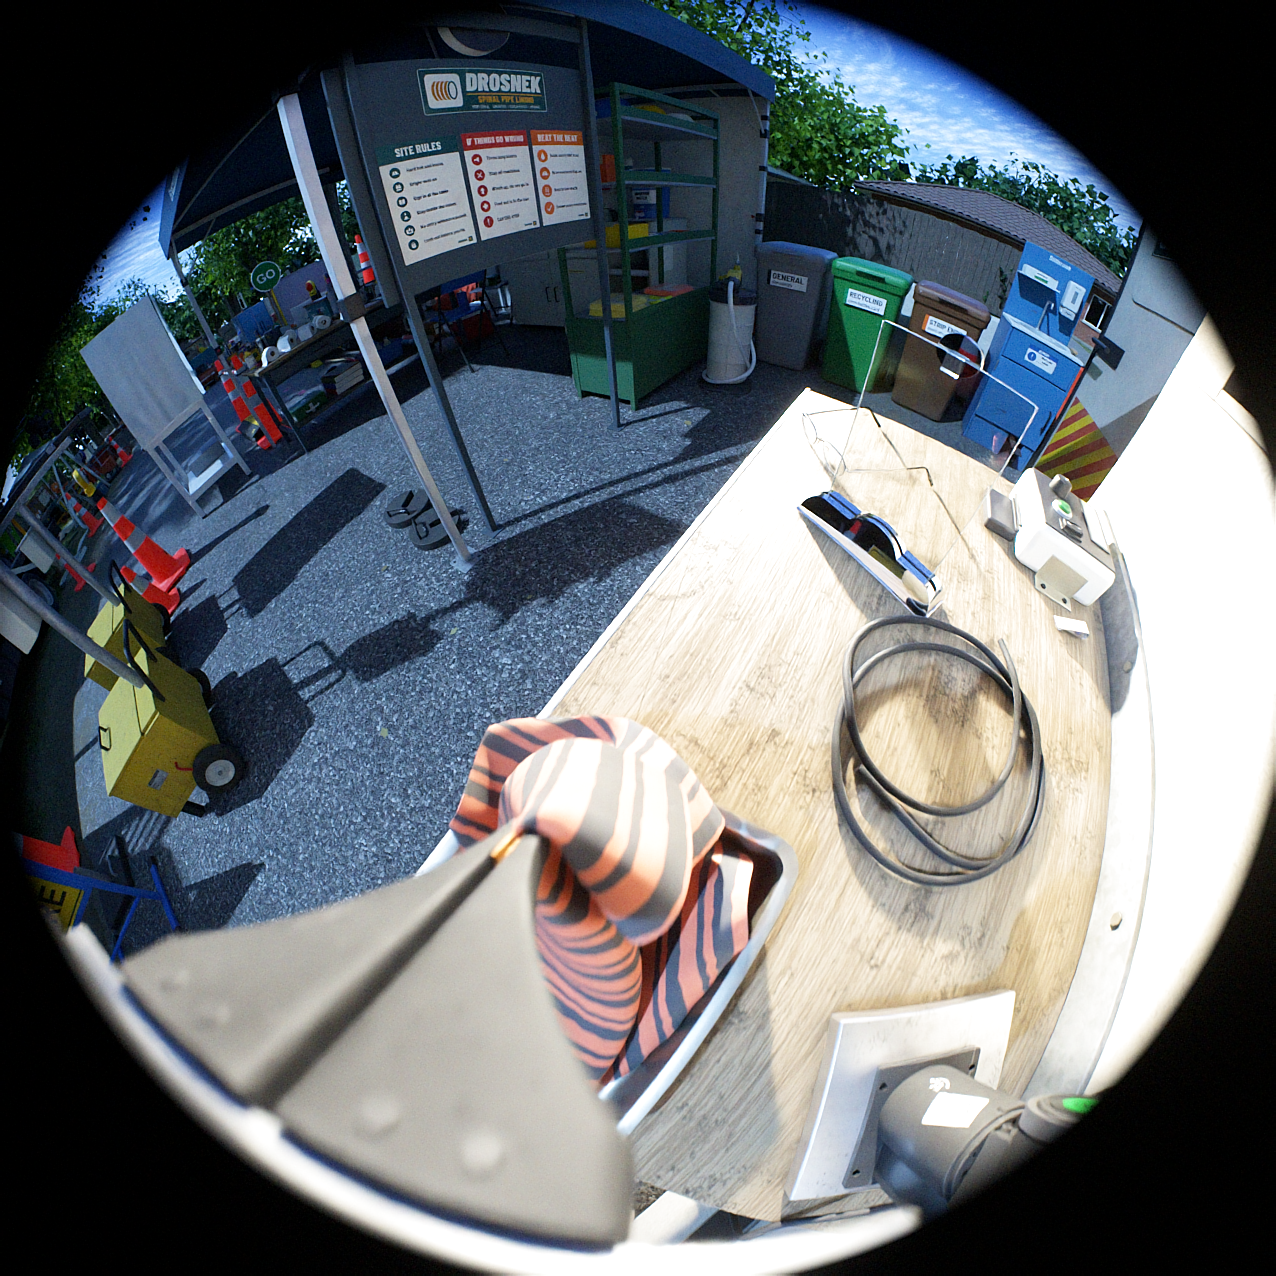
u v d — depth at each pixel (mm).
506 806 159
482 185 736
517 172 776
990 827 218
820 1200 85
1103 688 259
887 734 266
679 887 116
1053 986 138
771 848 203
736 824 212
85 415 631
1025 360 1387
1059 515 303
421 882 70
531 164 783
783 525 378
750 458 437
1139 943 99
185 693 1016
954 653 290
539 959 52
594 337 1854
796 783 254
